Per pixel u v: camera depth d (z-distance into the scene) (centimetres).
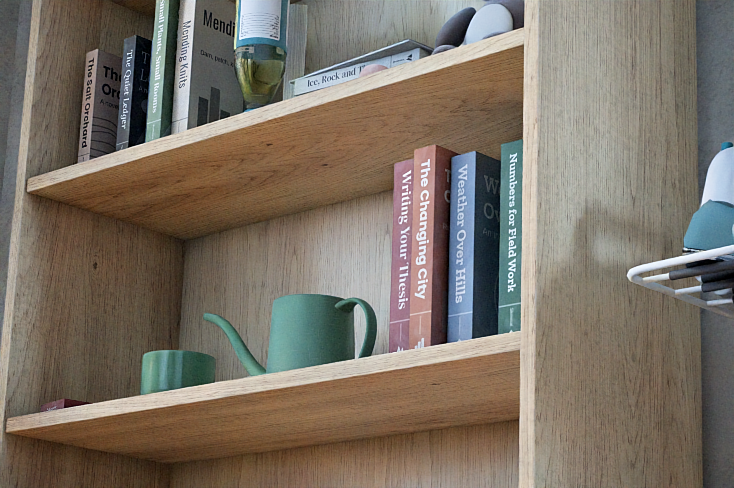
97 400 257.7
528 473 183.9
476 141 228.2
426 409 220.3
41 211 255.9
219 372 263.1
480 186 208.4
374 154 234.2
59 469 250.9
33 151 256.6
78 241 259.9
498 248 209.0
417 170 211.2
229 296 265.3
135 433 242.4
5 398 246.4
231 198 254.0
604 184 200.7
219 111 249.1
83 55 266.1
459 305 205.2
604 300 197.1
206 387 220.1
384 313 243.7
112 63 263.1
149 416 230.6
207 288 269.0
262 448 249.9
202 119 246.5
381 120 222.2
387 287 244.4
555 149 195.1
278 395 215.3
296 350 226.0
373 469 238.7
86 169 246.2
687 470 203.4
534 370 186.4
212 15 251.1
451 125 223.0
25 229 253.4
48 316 253.9
